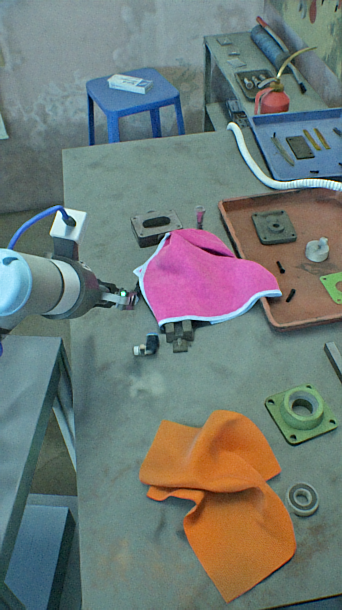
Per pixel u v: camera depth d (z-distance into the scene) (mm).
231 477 646
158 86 1852
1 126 2151
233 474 664
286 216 1049
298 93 1623
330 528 643
